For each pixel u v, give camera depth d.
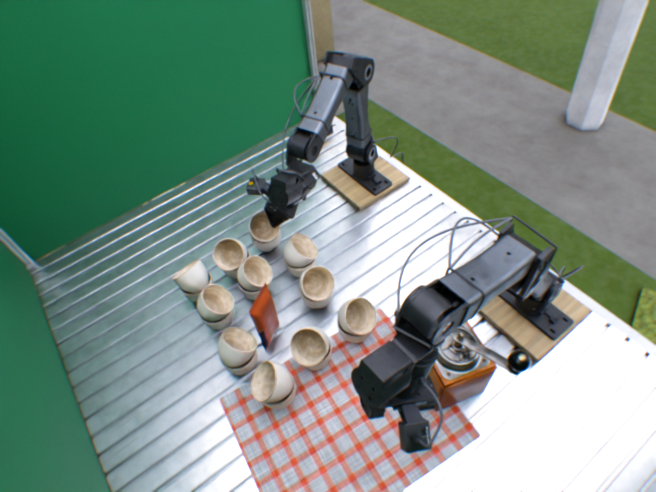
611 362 0.974
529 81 2.979
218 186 1.466
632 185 2.307
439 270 1.171
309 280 1.108
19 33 0.970
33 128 1.106
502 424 0.926
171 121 1.325
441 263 1.185
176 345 1.103
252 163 1.518
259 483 0.887
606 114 2.690
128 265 1.282
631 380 0.945
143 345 1.113
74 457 0.841
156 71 1.208
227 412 0.984
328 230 1.295
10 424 0.695
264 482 0.887
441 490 0.850
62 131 1.153
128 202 1.404
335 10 3.935
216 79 1.331
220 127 1.443
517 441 0.892
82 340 1.137
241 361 0.959
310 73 1.529
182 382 1.040
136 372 1.067
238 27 1.273
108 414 1.007
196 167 1.481
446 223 1.270
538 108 2.785
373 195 1.343
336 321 1.105
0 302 0.953
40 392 0.873
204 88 1.325
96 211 1.354
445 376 0.849
